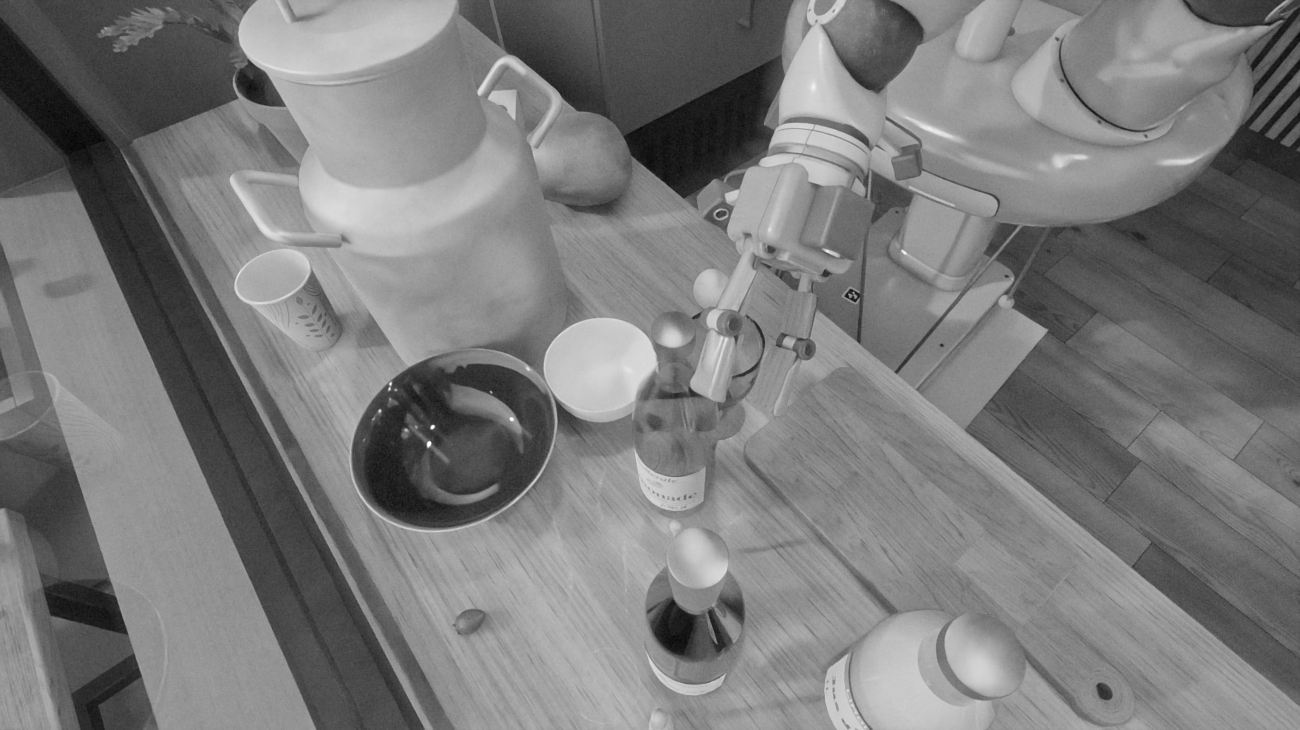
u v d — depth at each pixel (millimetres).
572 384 718
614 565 625
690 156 1600
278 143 987
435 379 675
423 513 606
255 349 773
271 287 734
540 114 1020
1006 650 336
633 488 669
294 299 687
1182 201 1673
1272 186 1700
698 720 551
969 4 351
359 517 655
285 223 891
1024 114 673
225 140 993
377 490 600
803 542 635
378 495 595
